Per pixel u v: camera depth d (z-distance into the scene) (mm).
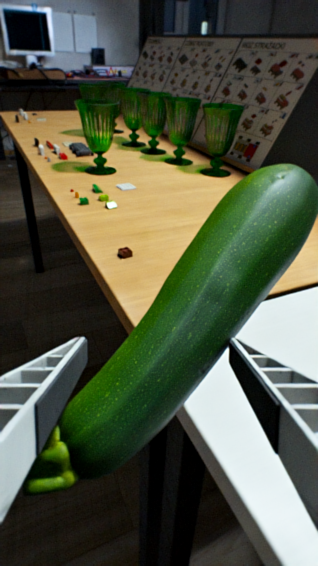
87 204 698
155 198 744
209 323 158
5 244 2145
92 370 1347
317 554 228
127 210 684
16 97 3606
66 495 975
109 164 939
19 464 89
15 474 87
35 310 1632
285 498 255
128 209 689
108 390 143
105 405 139
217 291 163
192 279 166
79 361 152
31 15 3189
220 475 278
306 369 359
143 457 613
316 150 770
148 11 1518
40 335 1495
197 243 180
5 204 2660
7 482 82
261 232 174
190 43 1262
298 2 3931
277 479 266
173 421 441
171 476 493
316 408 97
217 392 330
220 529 921
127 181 829
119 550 875
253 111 944
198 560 865
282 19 4158
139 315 420
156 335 154
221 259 168
